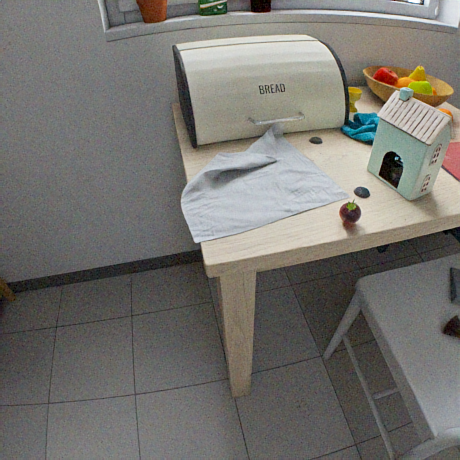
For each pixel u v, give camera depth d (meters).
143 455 0.840
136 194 1.117
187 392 0.992
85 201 1.091
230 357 0.715
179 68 0.632
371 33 0.843
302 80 0.654
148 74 0.836
